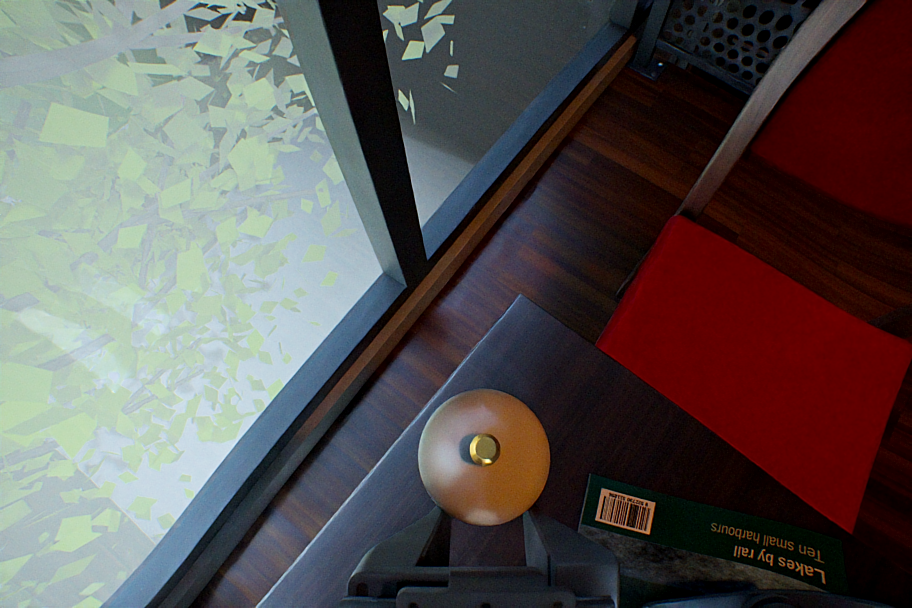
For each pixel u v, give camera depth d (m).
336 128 0.649
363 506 0.379
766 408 0.653
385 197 0.781
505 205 1.304
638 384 0.410
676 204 1.331
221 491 0.949
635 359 0.683
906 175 0.554
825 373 0.669
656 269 0.733
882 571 0.358
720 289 0.717
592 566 0.145
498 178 1.206
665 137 1.413
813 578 0.349
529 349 0.421
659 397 0.406
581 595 0.144
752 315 0.701
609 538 0.364
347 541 0.370
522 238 1.299
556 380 0.412
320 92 0.591
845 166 0.572
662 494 0.374
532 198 1.342
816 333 0.692
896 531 1.036
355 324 1.070
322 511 1.067
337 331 1.065
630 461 0.388
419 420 0.401
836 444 0.635
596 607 0.130
